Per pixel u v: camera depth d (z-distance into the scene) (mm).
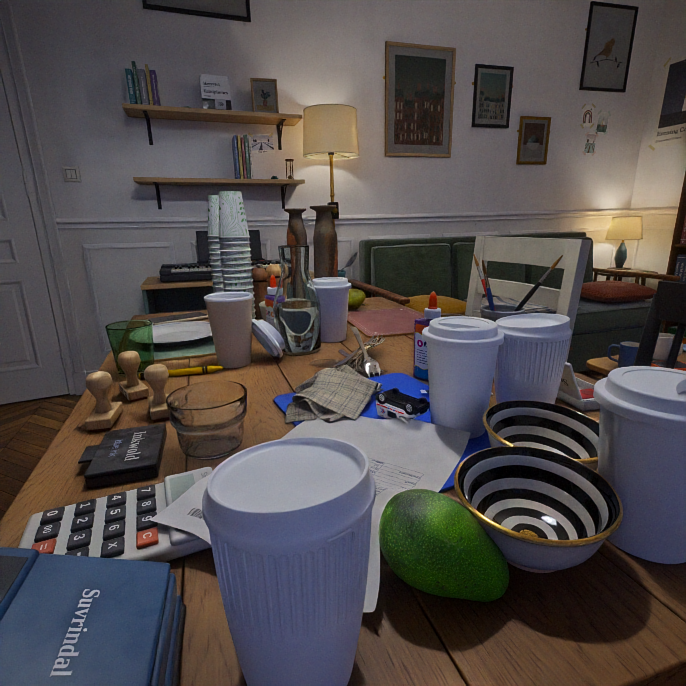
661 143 3508
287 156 2833
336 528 208
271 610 214
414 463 490
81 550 350
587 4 3223
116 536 368
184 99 2585
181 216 2726
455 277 3052
